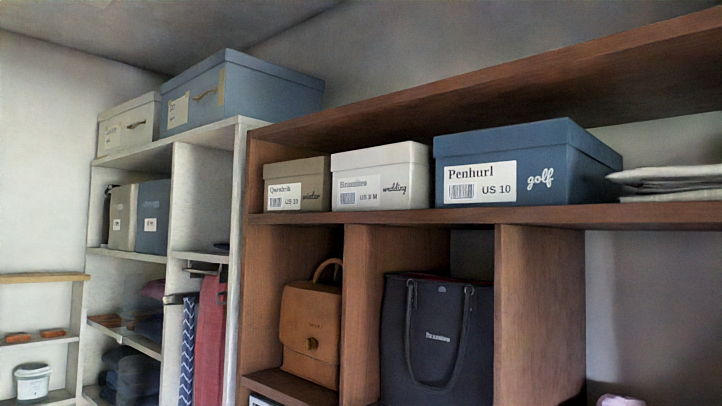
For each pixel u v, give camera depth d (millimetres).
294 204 959
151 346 1389
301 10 1495
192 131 1247
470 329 741
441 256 1056
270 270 1084
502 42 1041
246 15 1539
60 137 1824
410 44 1231
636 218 499
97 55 1925
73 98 1861
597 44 539
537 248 711
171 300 1297
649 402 785
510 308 637
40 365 1713
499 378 614
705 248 746
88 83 1903
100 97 1935
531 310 688
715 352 728
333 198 878
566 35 940
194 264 1239
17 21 1627
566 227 728
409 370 783
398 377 830
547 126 596
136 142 1620
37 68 1775
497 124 870
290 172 971
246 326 1032
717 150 744
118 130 1736
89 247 1860
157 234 1422
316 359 960
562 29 947
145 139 1573
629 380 809
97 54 1914
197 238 1364
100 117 1859
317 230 1195
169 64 2007
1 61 1694
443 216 673
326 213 855
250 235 1047
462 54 1113
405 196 749
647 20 839
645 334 796
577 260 841
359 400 844
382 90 1291
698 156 761
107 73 1958
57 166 1814
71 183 1847
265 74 1262
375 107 786
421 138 1009
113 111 1772
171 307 1301
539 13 984
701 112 757
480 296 741
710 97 680
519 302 659
